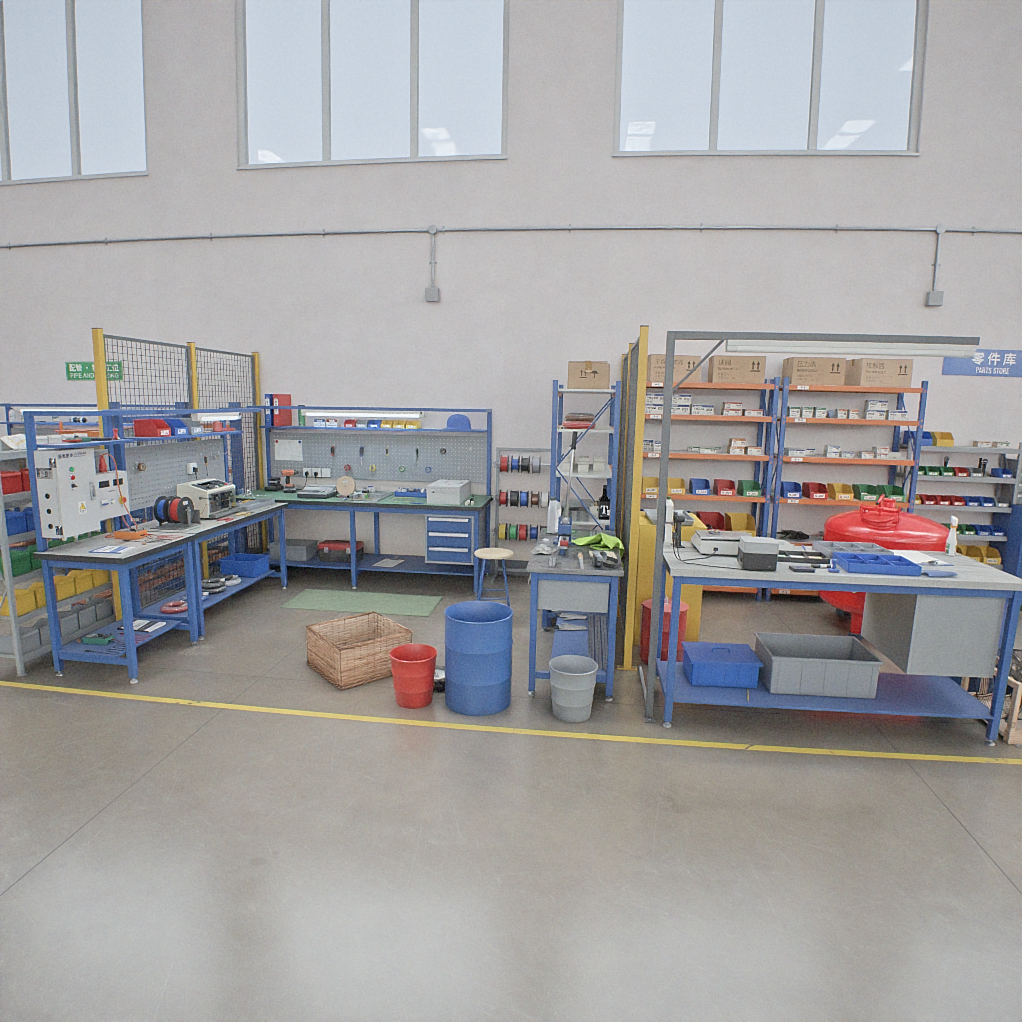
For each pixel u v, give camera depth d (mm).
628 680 4001
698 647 3718
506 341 6059
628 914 2124
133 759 2979
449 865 2348
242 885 2212
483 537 6214
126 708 3476
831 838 2513
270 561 6139
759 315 5745
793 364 5385
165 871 2262
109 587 4575
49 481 3646
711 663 3512
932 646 3220
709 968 1908
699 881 2280
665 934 2040
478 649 3442
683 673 3721
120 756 2999
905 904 2156
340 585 5959
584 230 5806
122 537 4114
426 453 6279
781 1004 1781
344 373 6300
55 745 3069
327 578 6185
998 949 1950
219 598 4957
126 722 3324
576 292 5907
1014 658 3364
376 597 5597
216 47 5919
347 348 6255
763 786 2874
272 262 6202
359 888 2220
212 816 2586
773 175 5534
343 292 6168
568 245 5845
